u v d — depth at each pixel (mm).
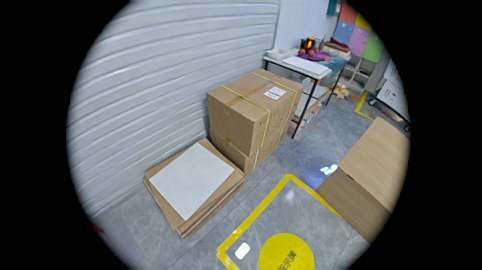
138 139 935
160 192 974
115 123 774
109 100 692
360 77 2641
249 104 930
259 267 862
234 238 983
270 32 1276
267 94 1019
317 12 1642
